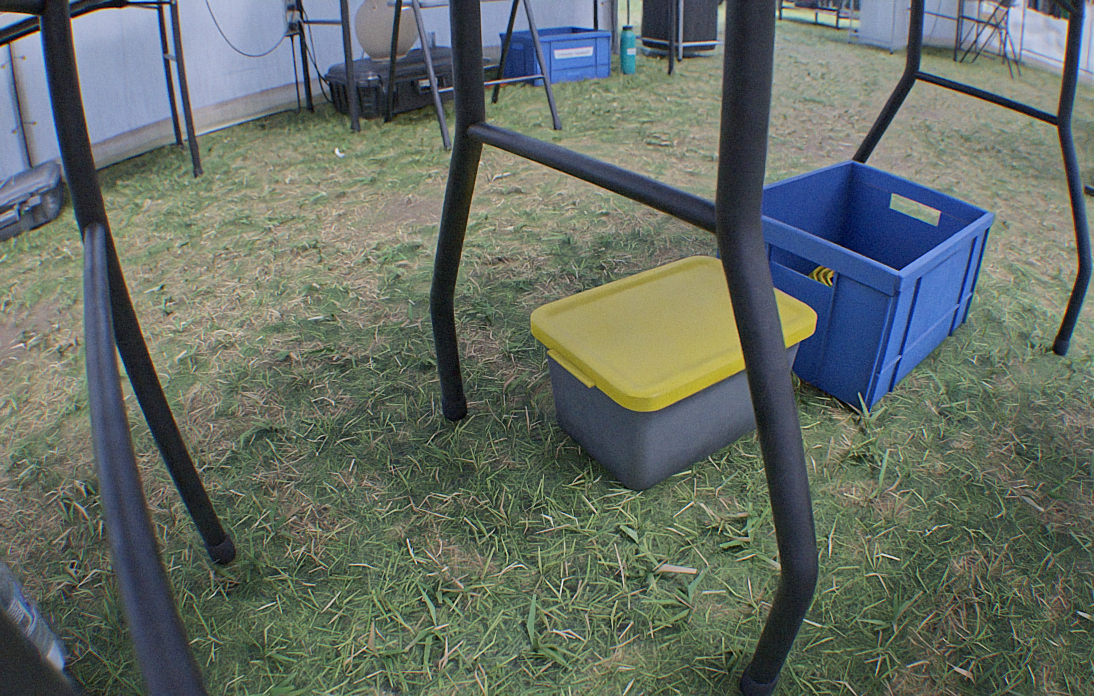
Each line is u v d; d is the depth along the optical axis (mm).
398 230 1428
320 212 1550
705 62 3352
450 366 840
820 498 751
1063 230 1504
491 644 601
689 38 3299
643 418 697
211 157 2117
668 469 778
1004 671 519
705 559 686
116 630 575
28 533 674
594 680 569
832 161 1807
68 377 982
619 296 837
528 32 2864
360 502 762
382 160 1847
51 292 1282
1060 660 512
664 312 803
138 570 173
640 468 747
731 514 738
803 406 897
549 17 3244
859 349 845
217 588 642
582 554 698
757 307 397
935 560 644
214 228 1516
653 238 1362
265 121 2524
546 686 564
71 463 796
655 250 1313
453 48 554
